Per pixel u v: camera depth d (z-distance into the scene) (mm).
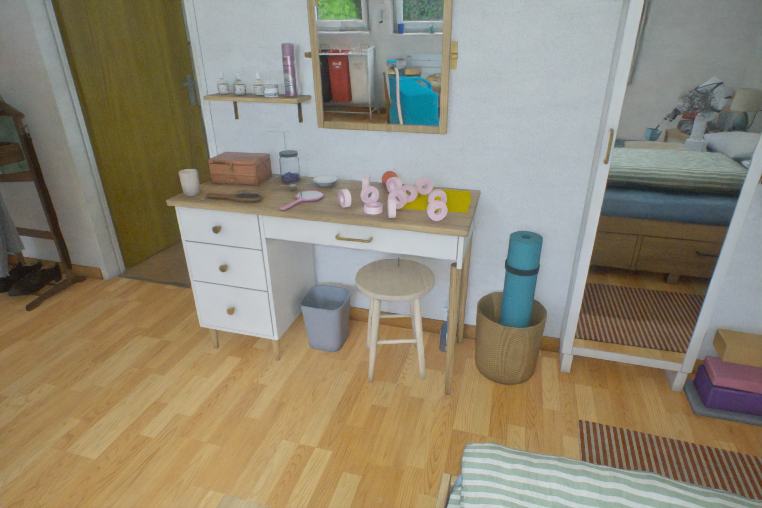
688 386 1927
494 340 1897
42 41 2275
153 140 2982
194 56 2064
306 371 2061
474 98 1819
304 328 2359
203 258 1952
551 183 1873
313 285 2348
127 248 2915
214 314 2071
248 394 1933
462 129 1881
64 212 2698
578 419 1800
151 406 1874
